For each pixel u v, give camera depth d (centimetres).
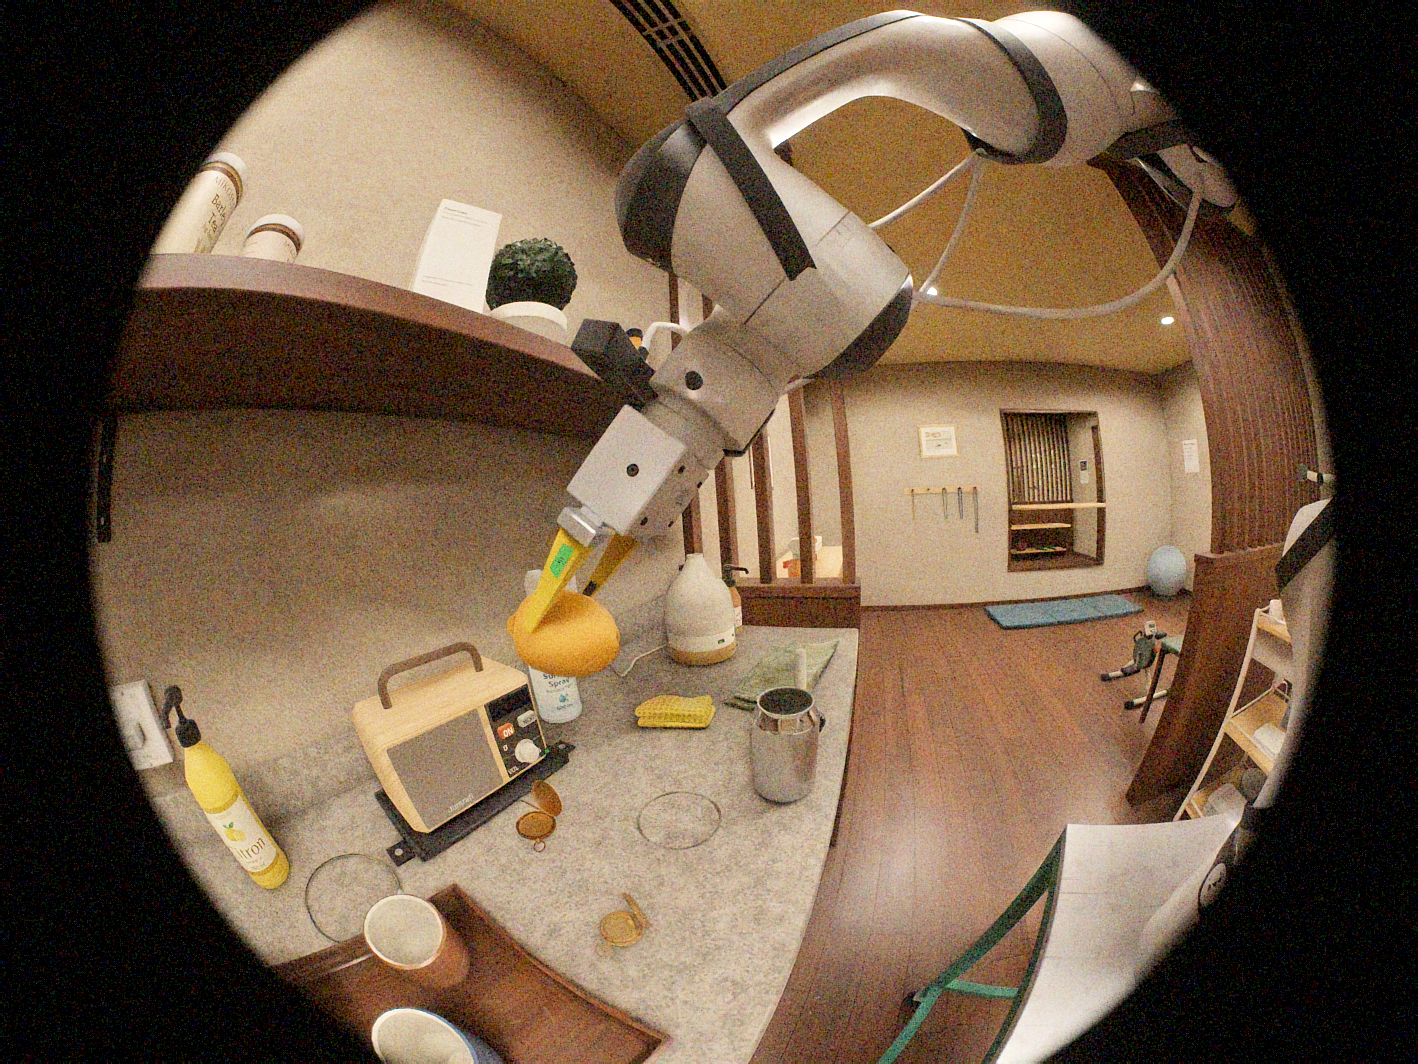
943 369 289.5
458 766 24.2
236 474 14.3
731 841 25.1
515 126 37.5
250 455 15.9
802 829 25.6
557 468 63.9
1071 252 88.4
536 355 29.5
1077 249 83.6
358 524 30.3
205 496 10.3
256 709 13.2
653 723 45.2
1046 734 105.1
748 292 15.7
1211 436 31.2
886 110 53.9
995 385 269.1
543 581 22.7
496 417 45.6
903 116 54.4
